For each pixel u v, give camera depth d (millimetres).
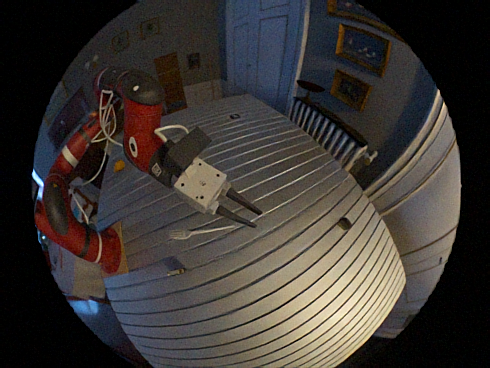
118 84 112
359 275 279
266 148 596
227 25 929
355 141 537
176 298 257
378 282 235
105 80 100
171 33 879
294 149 601
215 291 286
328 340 144
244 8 503
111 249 265
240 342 183
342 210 428
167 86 1756
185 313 231
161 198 444
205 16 801
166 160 149
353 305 213
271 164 543
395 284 187
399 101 238
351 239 361
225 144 607
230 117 756
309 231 389
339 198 457
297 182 495
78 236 124
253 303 270
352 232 376
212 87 2262
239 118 749
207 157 563
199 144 166
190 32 1038
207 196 217
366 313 167
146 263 304
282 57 801
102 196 424
